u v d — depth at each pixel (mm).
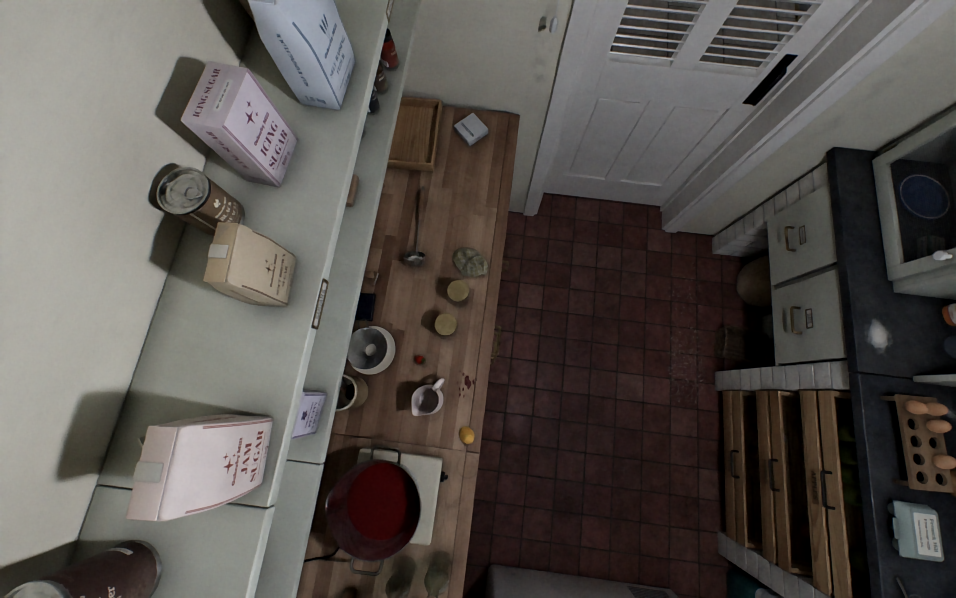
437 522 1213
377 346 1308
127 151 527
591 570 1974
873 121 1411
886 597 1171
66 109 449
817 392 1520
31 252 432
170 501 392
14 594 406
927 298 1400
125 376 565
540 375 2210
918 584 1180
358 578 1174
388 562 1185
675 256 2390
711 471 2092
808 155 1626
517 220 2443
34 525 470
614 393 2188
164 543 521
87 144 476
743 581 1855
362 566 1182
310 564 1183
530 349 2245
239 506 533
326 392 861
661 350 2250
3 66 390
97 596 430
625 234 2423
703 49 1390
